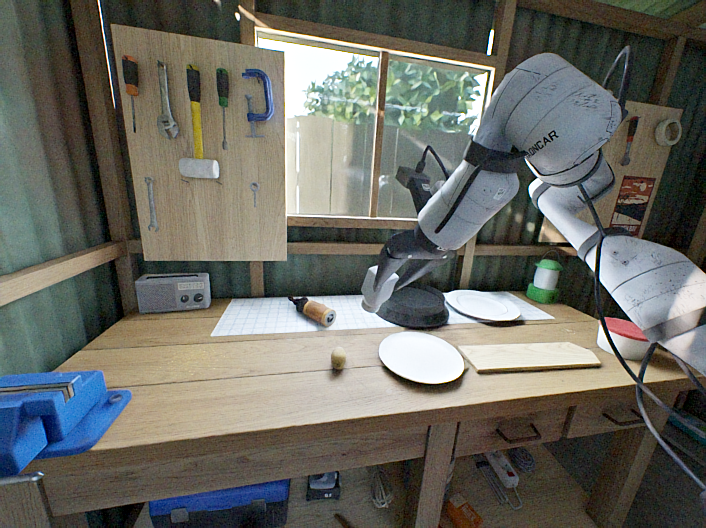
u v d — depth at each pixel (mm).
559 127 215
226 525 845
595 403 717
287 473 589
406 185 428
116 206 880
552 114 218
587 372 716
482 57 990
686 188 1413
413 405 572
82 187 800
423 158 429
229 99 849
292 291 1130
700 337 310
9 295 550
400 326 891
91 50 770
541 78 225
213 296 1062
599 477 934
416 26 975
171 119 799
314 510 933
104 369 619
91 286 822
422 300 999
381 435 615
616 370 732
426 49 945
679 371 745
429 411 566
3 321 588
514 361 723
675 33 1119
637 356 776
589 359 753
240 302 987
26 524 487
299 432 514
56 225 703
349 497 978
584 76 219
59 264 663
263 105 872
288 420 518
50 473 436
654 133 1210
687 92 1258
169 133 840
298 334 808
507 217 1237
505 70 1066
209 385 592
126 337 742
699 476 1356
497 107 253
